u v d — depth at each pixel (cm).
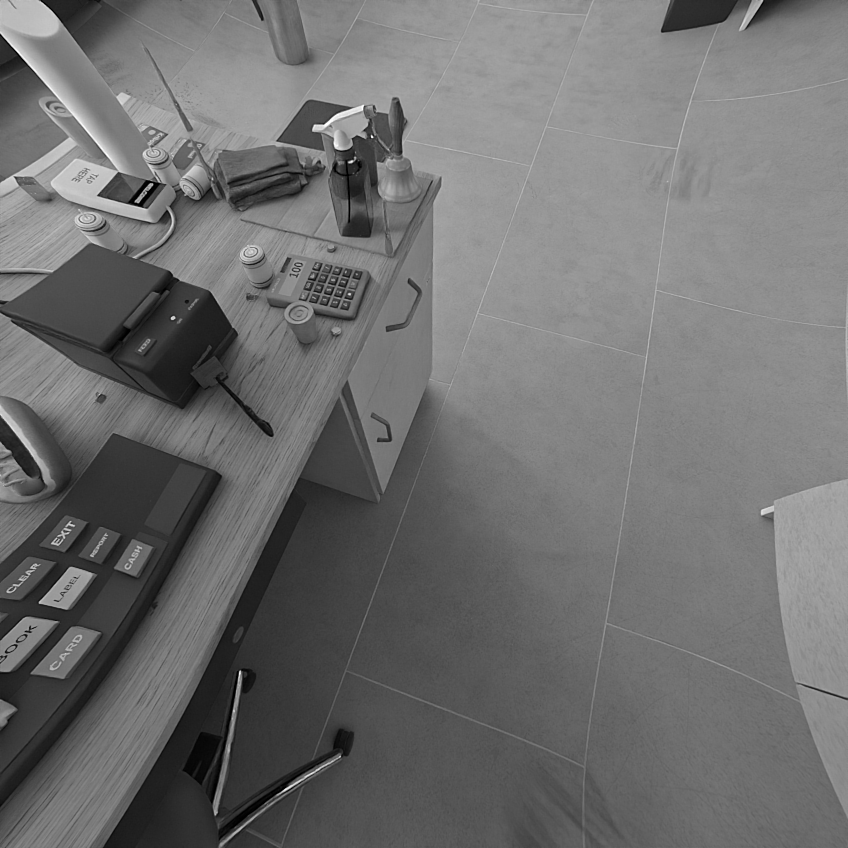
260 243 78.4
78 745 47.5
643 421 147.3
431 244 98.7
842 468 139.9
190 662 49.8
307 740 109.5
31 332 58.9
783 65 225.3
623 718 111.1
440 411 149.4
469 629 120.3
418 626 120.8
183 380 61.2
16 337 69.6
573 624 120.6
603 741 109.1
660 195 196.1
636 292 171.5
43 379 66.3
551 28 254.3
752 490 136.6
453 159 207.6
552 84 234.3
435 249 182.0
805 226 184.9
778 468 139.8
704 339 161.7
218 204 83.1
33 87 220.4
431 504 135.4
